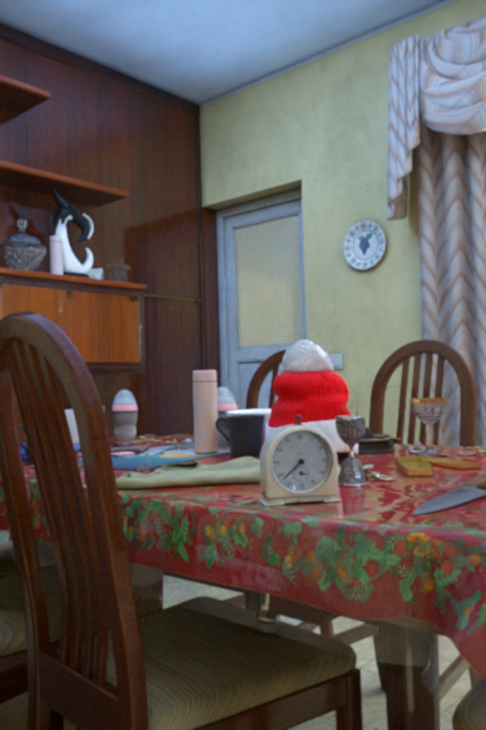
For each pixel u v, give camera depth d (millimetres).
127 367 3281
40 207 3340
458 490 924
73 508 991
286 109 3760
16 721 1857
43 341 903
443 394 3076
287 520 784
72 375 873
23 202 3270
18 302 2859
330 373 1355
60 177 3137
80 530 997
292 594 775
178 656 1095
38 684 1103
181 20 3246
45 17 3186
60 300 3016
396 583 689
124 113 3771
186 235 4097
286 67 3760
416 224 3226
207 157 4175
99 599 976
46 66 3401
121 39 3407
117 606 885
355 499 911
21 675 1252
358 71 3447
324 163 3586
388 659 1112
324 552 734
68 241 3456
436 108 2868
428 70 2919
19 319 938
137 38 3401
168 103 4019
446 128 2848
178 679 1013
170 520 919
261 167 3881
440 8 3149
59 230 3164
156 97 3944
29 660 1120
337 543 729
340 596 718
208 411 1546
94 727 971
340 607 716
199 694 972
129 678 890
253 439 1477
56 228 3405
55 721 1697
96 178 3606
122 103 3763
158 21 3249
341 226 3512
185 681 1006
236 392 4196
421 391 3205
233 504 899
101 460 874
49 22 3230
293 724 1049
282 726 1037
